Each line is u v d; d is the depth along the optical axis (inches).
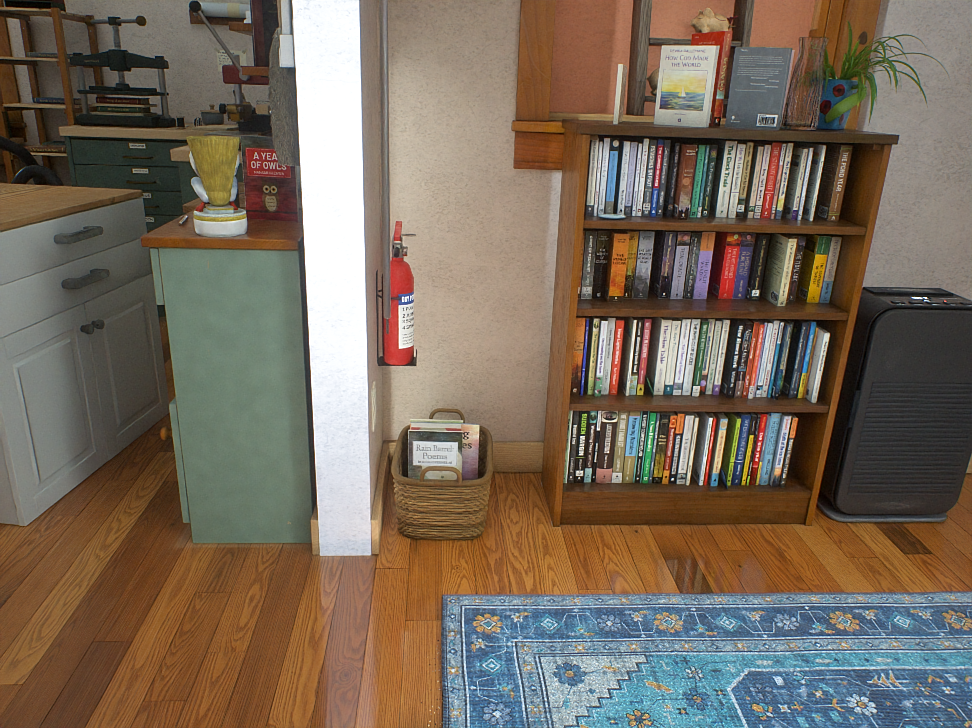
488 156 81.05
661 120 72.09
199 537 77.08
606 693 59.65
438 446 83.28
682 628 67.21
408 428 87.69
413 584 72.24
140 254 96.91
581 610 68.90
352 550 76.09
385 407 90.47
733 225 72.11
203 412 72.37
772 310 75.89
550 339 88.71
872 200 72.04
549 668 62.01
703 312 74.99
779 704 59.20
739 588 73.42
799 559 78.39
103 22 138.50
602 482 83.12
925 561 78.85
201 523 76.53
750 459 82.87
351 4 58.89
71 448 85.54
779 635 66.79
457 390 90.26
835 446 84.29
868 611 70.24
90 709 56.71
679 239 76.60
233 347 70.30
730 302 78.26
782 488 83.54
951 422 81.60
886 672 62.93
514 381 90.29
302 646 63.81
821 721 57.73
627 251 74.81
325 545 75.70
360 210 64.42
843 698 60.03
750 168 75.60
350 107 61.51
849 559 78.72
